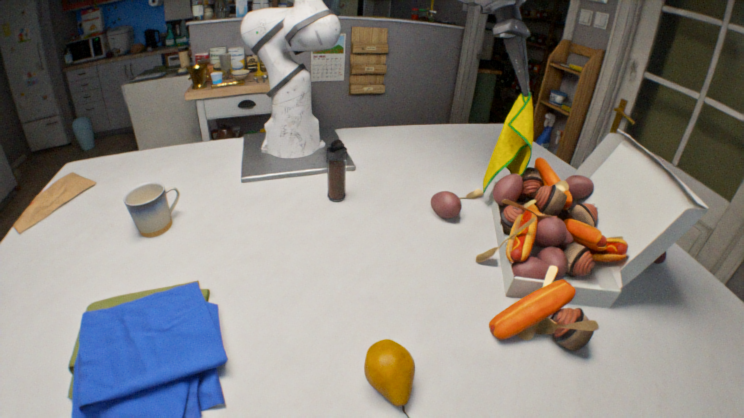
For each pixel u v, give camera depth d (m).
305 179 0.802
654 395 0.358
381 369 0.350
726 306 0.501
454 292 0.533
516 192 0.658
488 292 0.537
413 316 0.486
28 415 0.236
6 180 1.782
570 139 1.525
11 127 2.253
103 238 0.543
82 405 0.259
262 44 0.699
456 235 0.664
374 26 2.104
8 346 0.299
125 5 2.749
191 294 0.423
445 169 0.911
